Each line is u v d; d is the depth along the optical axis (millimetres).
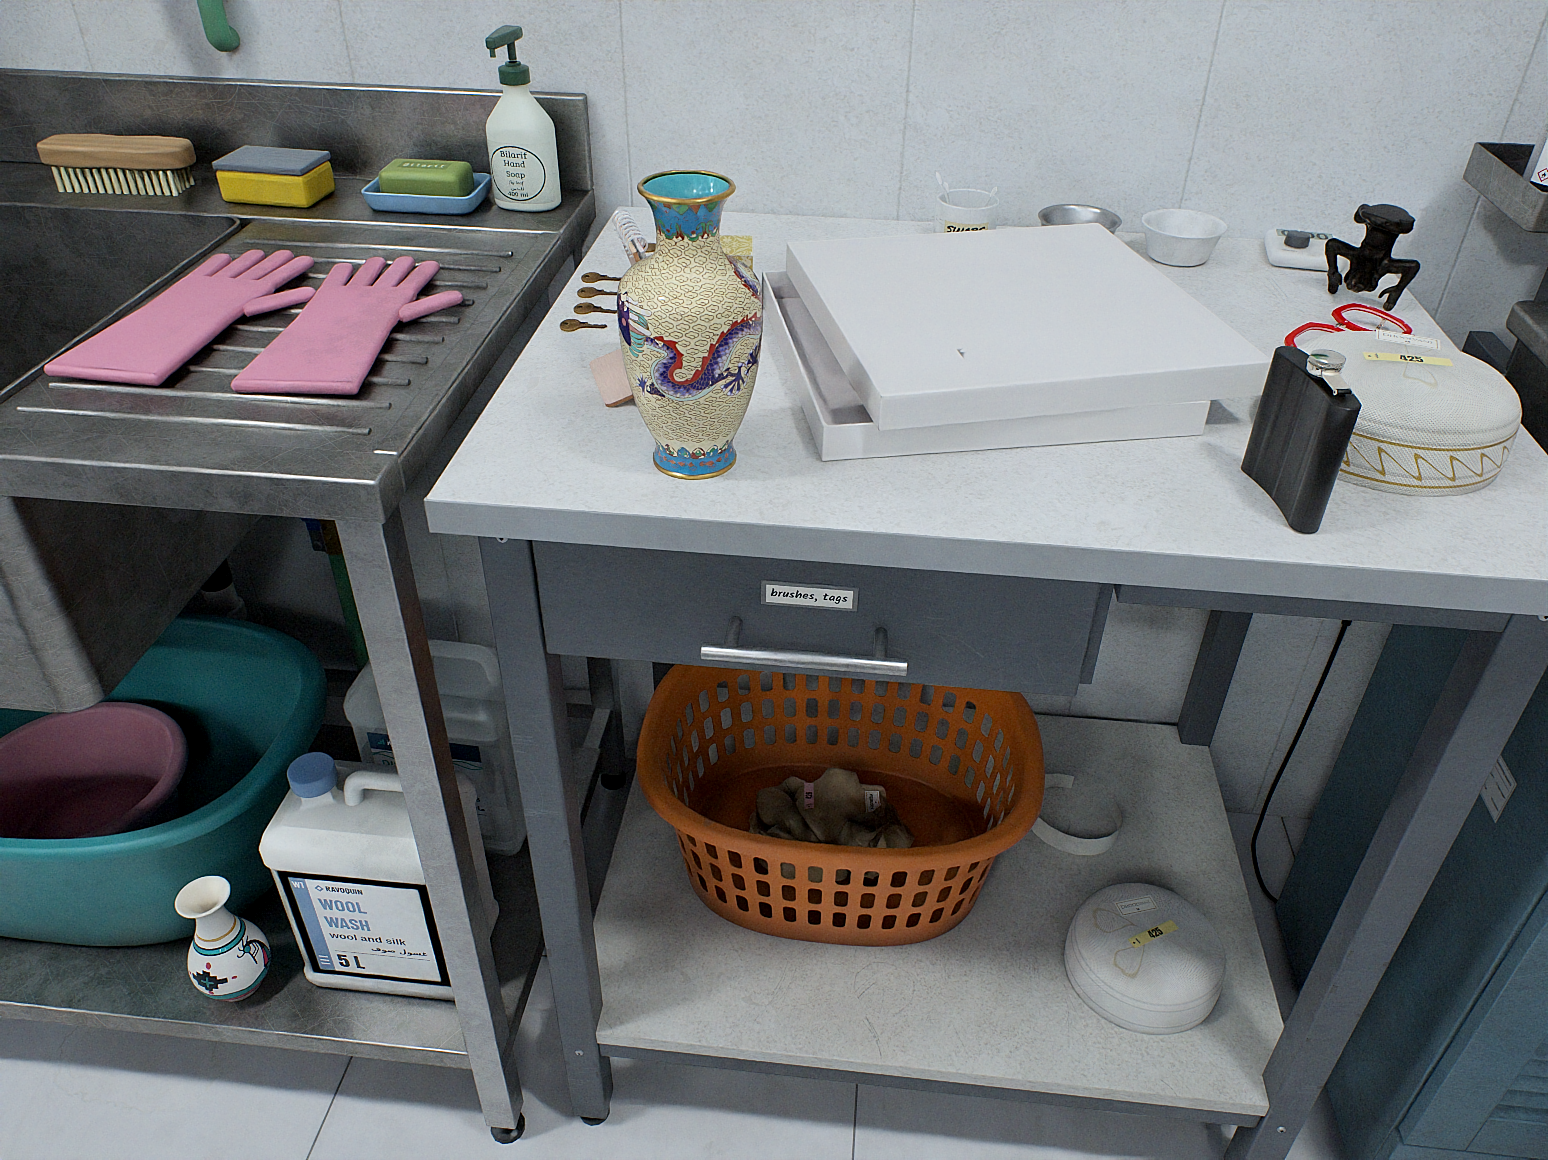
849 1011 1268
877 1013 1267
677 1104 1378
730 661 909
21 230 1245
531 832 1058
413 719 947
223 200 1248
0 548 925
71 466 812
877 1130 1356
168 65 1279
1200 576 781
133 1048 1426
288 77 1272
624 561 863
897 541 791
